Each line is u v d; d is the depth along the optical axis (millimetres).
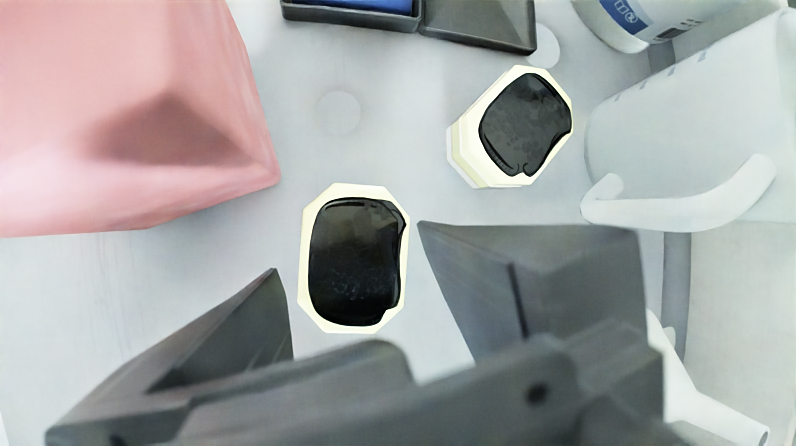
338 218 138
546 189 194
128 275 152
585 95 201
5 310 136
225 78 83
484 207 186
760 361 154
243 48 146
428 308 179
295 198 169
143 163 64
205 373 59
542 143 156
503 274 60
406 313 177
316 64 172
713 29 183
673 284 213
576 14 203
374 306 140
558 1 200
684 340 215
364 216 140
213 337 67
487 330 78
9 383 134
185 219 158
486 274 68
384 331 175
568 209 196
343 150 173
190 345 60
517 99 154
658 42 184
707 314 198
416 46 182
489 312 73
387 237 142
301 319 168
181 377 53
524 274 54
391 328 176
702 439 185
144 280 154
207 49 69
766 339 152
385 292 141
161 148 60
